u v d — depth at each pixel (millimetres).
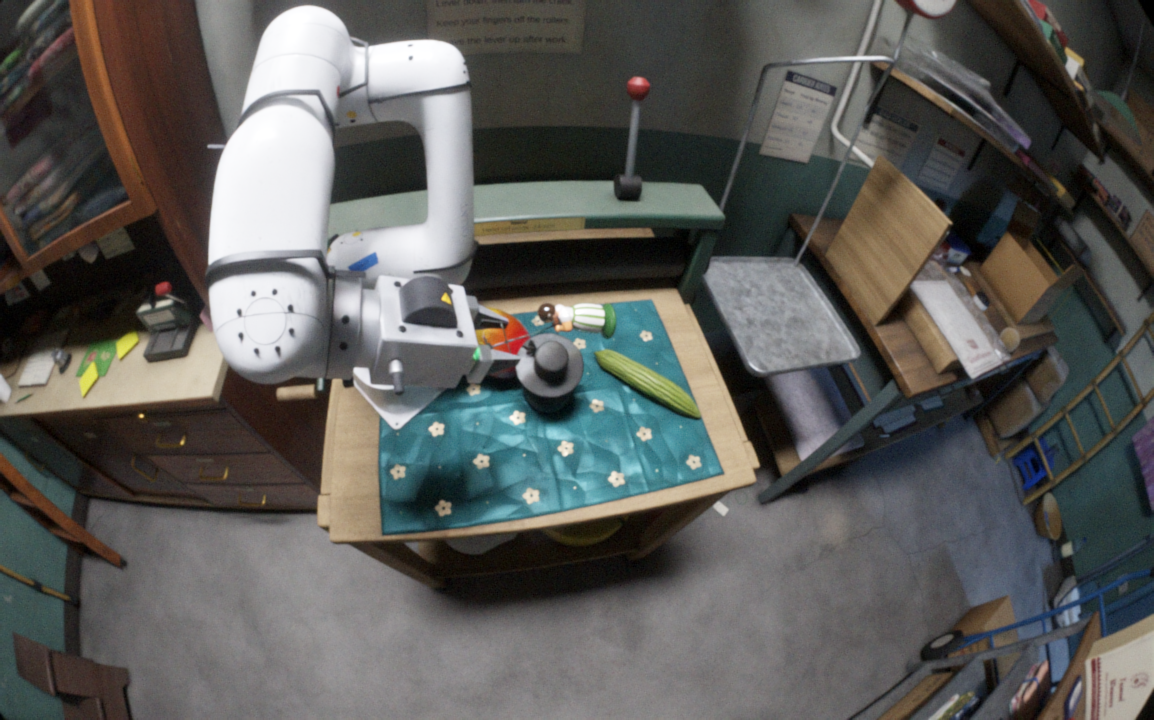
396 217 580
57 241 323
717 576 1262
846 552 1308
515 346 584
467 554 1084
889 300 795
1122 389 785
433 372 312
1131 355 709
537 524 525
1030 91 632
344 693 894
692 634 1137
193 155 497
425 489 535
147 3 218
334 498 508
